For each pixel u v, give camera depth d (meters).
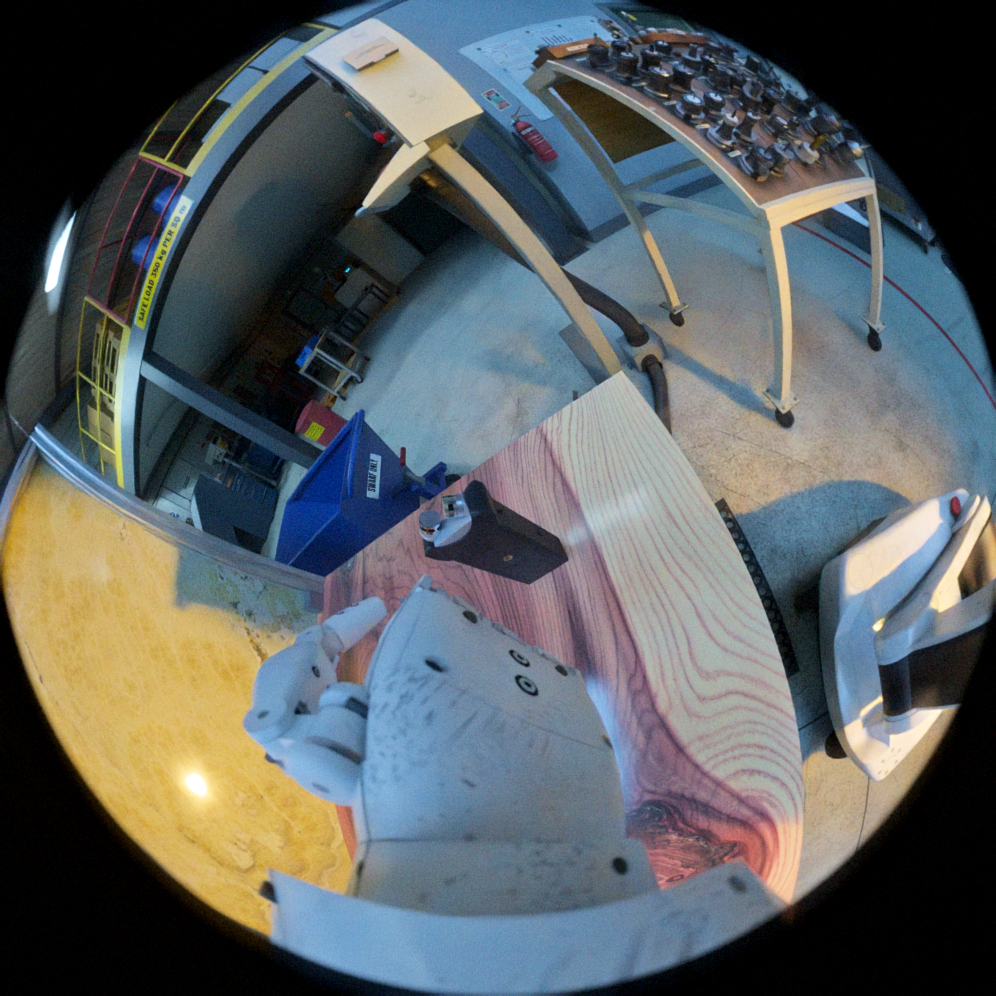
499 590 0.340
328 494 1.557
